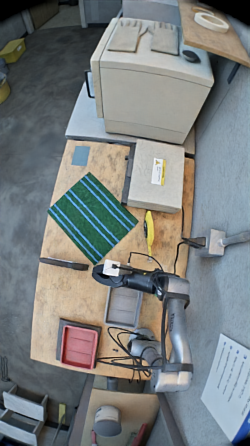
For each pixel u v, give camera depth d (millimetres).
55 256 845
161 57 506
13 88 2033
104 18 2083
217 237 547
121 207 872
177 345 373
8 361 1566
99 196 880
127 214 871
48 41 2217
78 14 2407
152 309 819
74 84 2027
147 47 515
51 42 2209
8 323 1630
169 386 333
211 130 719
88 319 809
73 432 401
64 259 844
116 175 901
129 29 521
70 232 856
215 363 419
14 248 1736
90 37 2220
